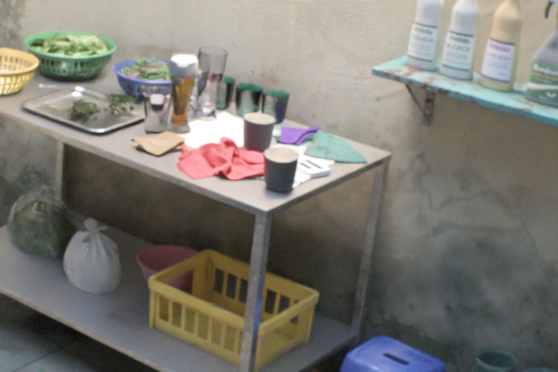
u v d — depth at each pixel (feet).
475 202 11.095
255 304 10.380
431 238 11.482
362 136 11.688
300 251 12.506
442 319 11.626
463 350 11.559
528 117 9.864
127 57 13.358
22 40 14.346
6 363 12.457
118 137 11.364
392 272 11.855
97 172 14.096
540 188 10.658
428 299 11.670
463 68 10.466
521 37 10.426
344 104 11.727
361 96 11.584
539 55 9.942
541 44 10.329
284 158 10.491
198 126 11.770
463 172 11.097
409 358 11.327
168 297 11.664
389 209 11.698
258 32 12.160
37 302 12.275
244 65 12.372
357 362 11.235
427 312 11.713
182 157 10.838
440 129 11.137
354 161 11.145
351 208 11.974
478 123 10.881
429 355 11.408
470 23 10.339
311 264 12.457
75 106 11.643
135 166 10.851
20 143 14.815
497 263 11.106
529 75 10.058
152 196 13.637
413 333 11.871
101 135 11.383
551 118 9.742
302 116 12.074
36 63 12.330
